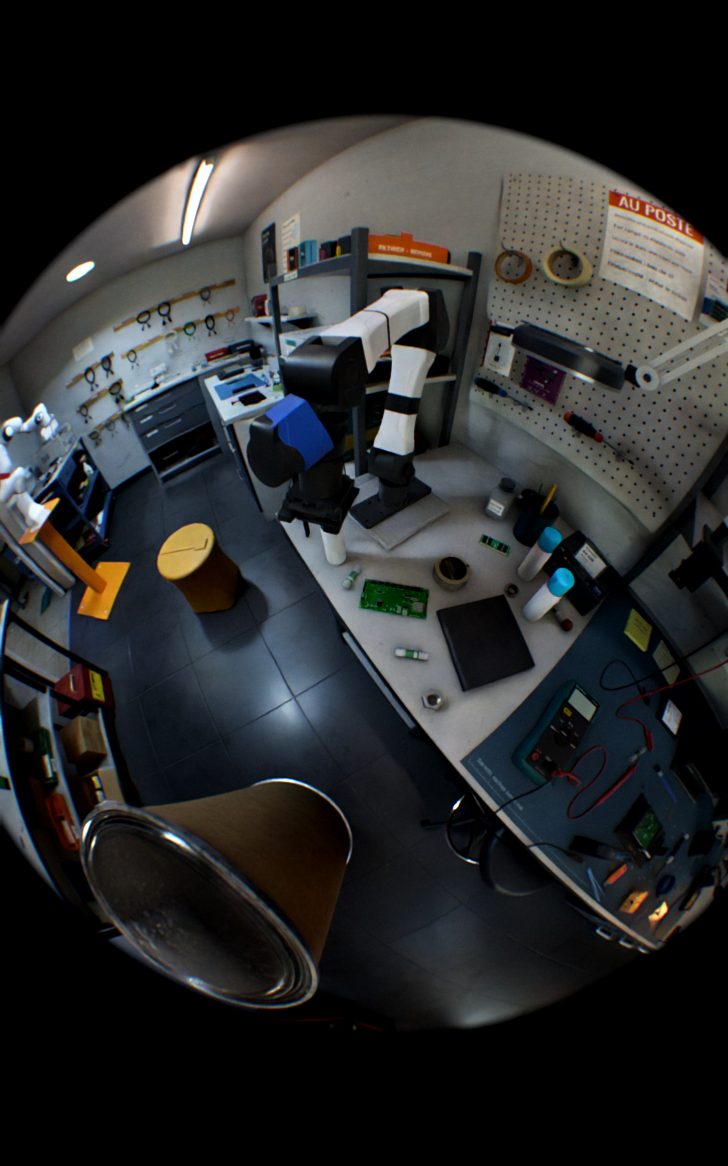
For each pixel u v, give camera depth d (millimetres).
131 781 795
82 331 644
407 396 412
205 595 1278
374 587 518
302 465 260
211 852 236
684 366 127
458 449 804
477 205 225
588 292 255
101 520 1650
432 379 627
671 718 351
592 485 541
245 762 1008
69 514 1285
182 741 1005
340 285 767
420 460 755
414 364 373
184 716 1080
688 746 281
